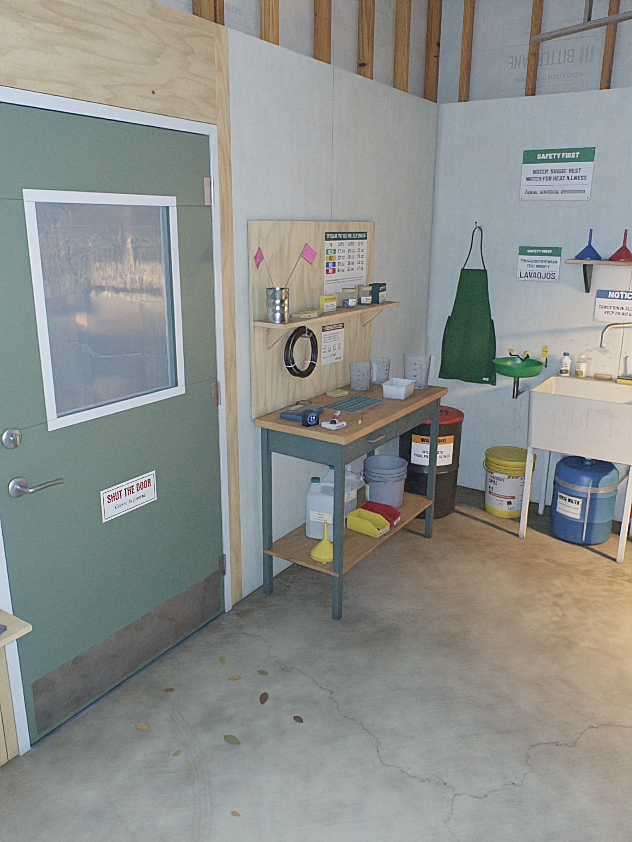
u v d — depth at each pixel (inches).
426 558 144.13
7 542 83.23
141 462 99.94
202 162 100.58
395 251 156.41
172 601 110.63
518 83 155.52
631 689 104.06
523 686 104.49
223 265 107.99
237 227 109.34
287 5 116.22
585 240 152.12
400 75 148.84
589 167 148.16
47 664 91.37
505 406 171.25
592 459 151.99
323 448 114.49
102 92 84.27
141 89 89.15
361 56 136.05
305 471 138.76
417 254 166.35
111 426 94.08
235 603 126.38
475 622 121.15
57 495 88.34
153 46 89.67
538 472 170.47
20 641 87.14
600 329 154.68
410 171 156.30
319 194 127.16
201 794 84.18
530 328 163.33
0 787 84.91
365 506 141.37
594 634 117.96
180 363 103.18
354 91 131.51
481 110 158.01
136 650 105.37
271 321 114.02
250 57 105.54
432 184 167.13
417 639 116.02
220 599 121.55
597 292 153.02
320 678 105.83
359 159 136.99
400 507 146.49
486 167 160.35
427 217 167.74
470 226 165.66
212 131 101.07
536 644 114.98
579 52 147.36
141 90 89.18
